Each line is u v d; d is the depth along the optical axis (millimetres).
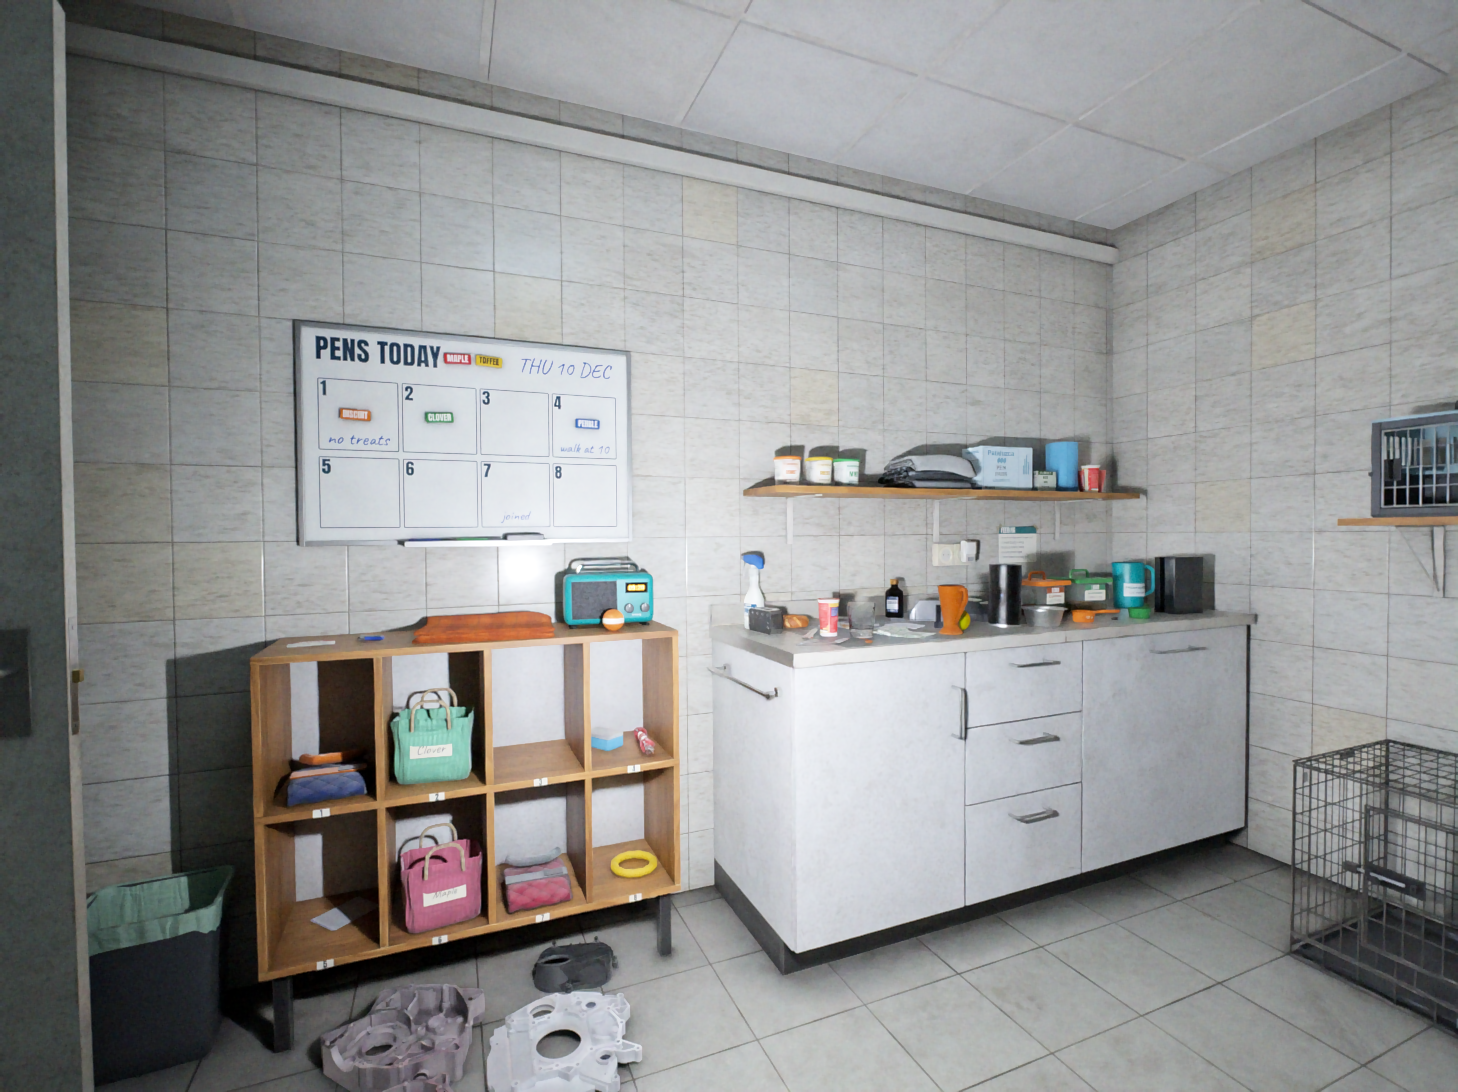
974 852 1971
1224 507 2560
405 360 1890
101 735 1654
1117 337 2958
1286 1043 1548
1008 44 1821
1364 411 2160
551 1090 1411
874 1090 1436
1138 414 2874
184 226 1702
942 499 2561
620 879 1919
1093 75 1947
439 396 1925
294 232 1794
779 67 1908
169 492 1699
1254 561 2467
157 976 1483
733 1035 1600
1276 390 2391
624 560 2152
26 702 977
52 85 982
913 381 2571
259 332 1767
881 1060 1518
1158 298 2784
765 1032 1608
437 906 1675
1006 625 2149
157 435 1688
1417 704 2049
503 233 1997
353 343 1840
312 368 1804
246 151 1749
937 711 1911
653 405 2180
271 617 1788
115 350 1653
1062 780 2102
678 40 1799
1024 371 2784
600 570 2123
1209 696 2371
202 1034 1528
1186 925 2023
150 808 1693
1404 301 2062
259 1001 1724
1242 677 2441
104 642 1653
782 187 2310
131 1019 1467
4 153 961
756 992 1750
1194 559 2458
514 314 2012
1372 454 1892
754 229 2308
